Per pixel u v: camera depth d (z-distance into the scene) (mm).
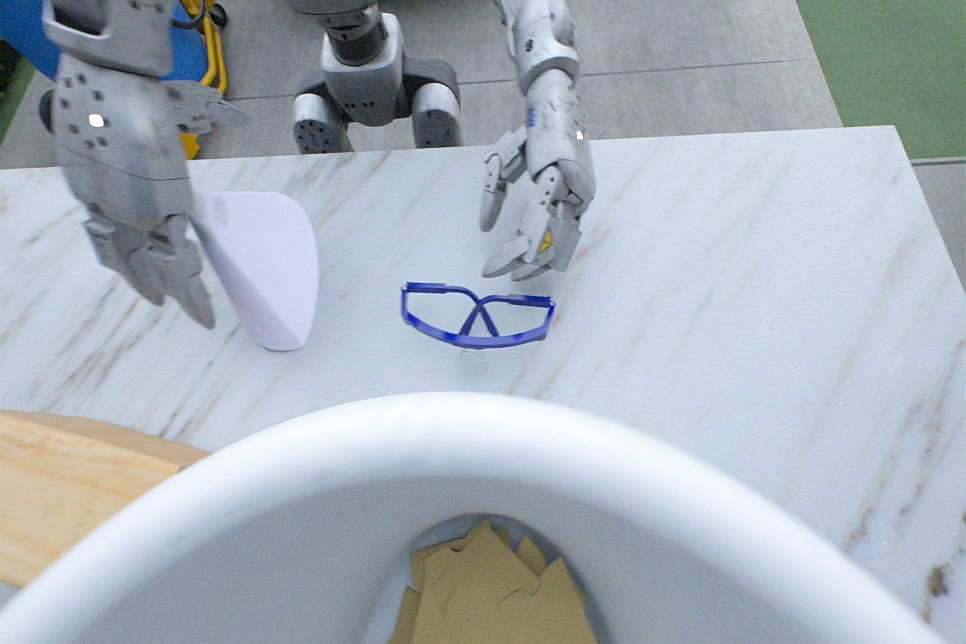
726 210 398
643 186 413
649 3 1624
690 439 333
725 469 324
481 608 268
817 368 344
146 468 264
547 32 288
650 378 351
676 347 358
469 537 292
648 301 373
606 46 1565
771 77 1464
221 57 1588
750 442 329
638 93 1480
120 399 376
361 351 376
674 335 361
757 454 326
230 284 331
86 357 393
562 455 73
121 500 259
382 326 383
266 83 1622
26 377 390
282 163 454
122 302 410
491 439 75
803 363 346
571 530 137
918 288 361
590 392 350
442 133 632
